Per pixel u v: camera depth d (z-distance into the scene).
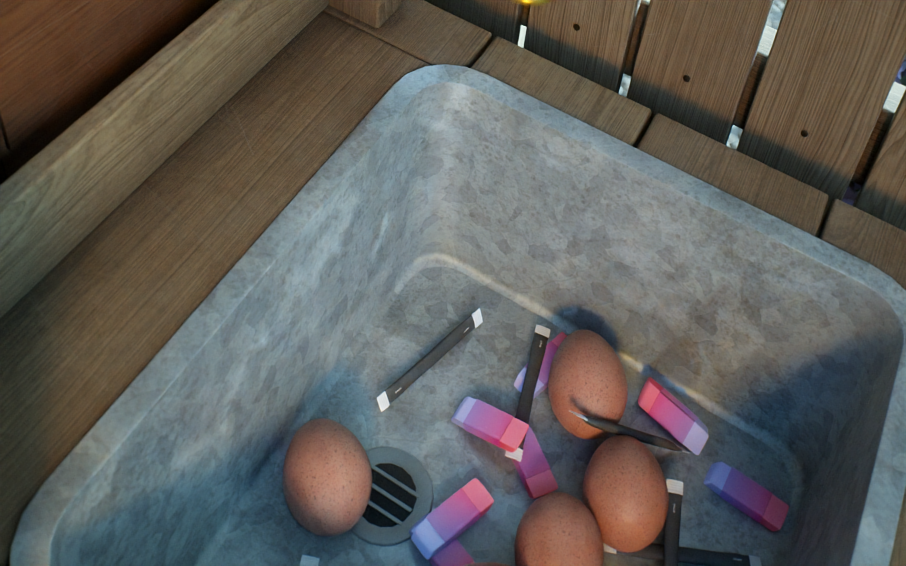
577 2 0.892
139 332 0.619
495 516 0.739
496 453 0.773
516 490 0.755
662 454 0.789
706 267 0.766
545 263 0.843
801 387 0.773
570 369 0.767
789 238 0.728
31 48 0.630
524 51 0.839
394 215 0.819
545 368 0.820
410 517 0.730
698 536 0.747
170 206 0.687
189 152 0.722
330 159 0.729
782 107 0.843
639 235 0.783
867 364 0.720
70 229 0.643
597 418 0.746
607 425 0.745
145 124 0.675
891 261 0.728
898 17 0.758
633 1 0.864
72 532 0.550
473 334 0.843
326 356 0.783
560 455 0.778
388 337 0.832
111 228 0.669
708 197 0.746
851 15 0.775
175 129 0.709
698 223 0.752
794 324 0.751
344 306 0.785
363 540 0.716
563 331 0.856
